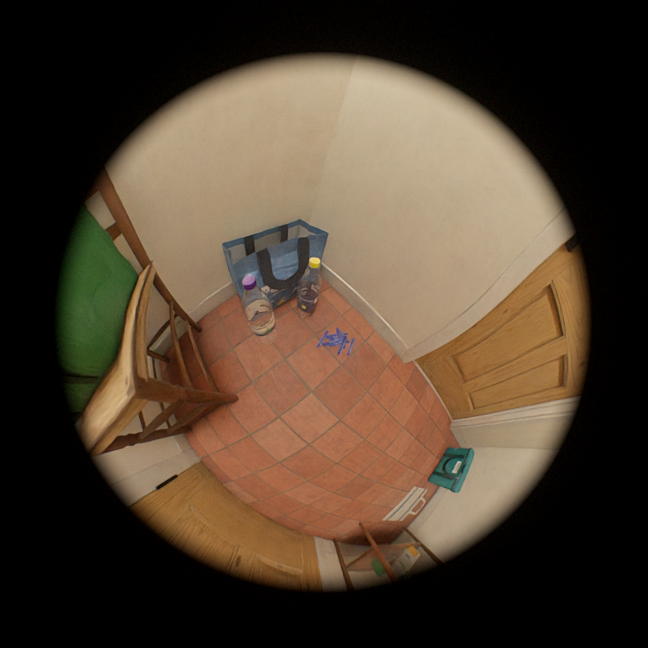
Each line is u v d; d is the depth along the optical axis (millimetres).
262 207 346
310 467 294
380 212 320
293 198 392
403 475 240
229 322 527
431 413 472
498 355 143
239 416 354
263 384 447
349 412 454
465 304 246
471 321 232
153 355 191
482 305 173
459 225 134
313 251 499
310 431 391
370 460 331
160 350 277
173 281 244
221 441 256
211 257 352
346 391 497
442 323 359
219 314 532
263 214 379
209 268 379
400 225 303
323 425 412
